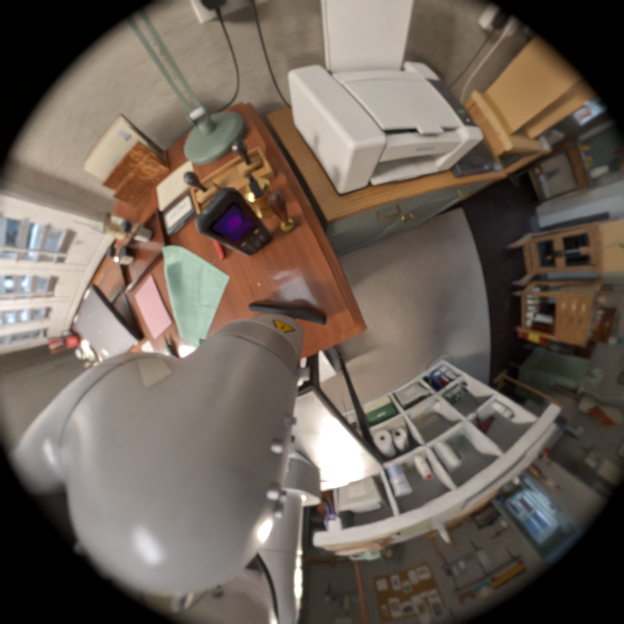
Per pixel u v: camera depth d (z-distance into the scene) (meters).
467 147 0.167
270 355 0.068
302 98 0.144
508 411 0.442
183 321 0.234
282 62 0.121
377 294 1.041
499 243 0.992
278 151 0.206
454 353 1.142
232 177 0.199
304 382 0.262
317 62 0.135
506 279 1.052
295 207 0.219
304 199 0.224
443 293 1.052
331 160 0.213
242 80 0.134
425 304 1.061
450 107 0.122
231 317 0.243
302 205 0.226
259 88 0.166
